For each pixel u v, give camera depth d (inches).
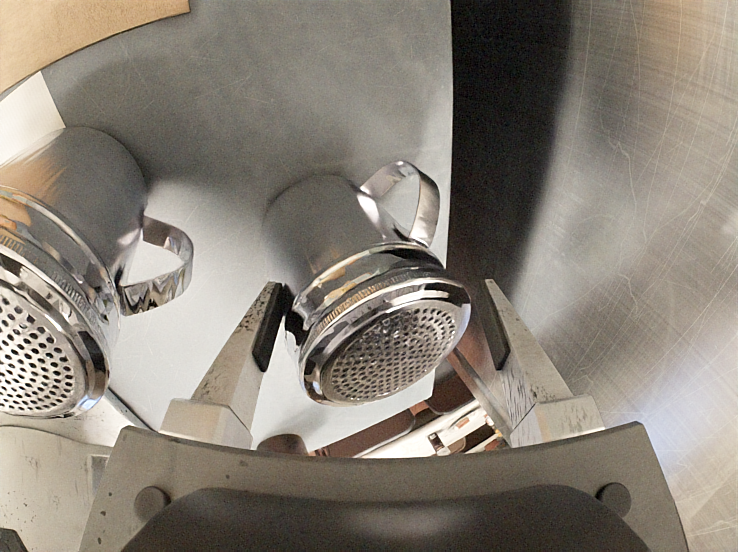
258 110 4.72
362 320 3.36
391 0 4.29
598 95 4.82
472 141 9.42
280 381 9.67
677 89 3.21
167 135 4.24
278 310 4.14
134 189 3.73
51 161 2.20
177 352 7.08
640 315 5.70
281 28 3.99
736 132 2.51
